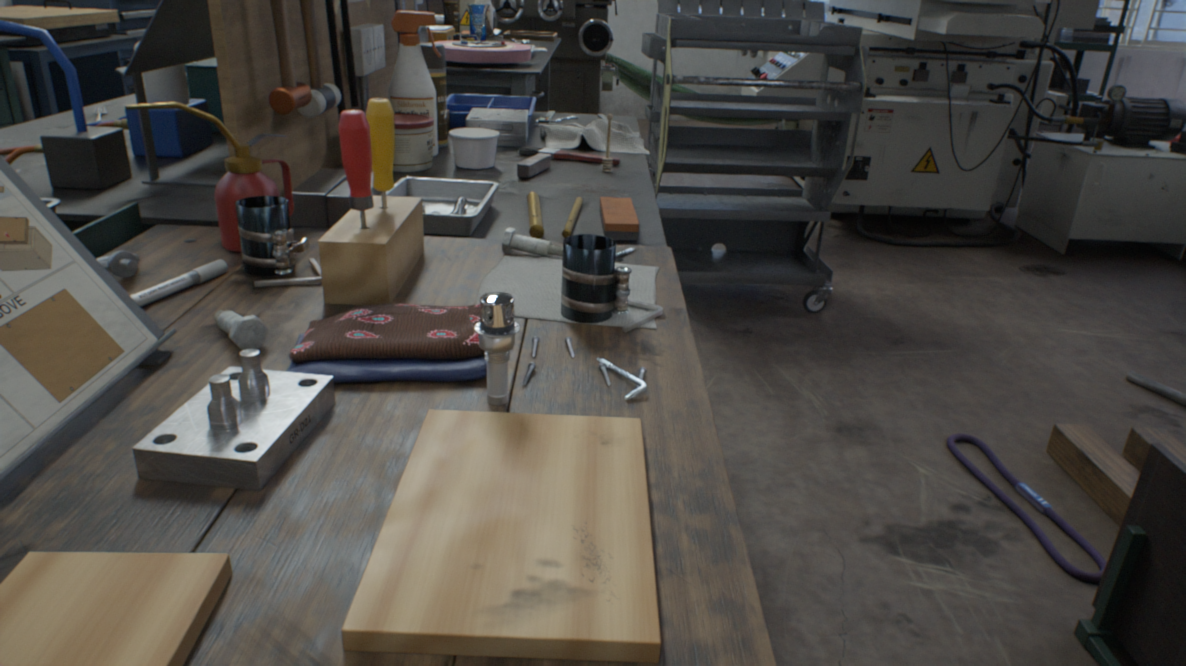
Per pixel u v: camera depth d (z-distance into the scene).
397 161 1.522
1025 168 4.484
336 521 0.540
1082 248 4.105
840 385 2.583
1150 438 2.177
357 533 0.530
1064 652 1.577
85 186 1.248
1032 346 2.937
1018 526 1.943
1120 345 2.982
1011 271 3.715
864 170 4.058
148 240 1.045
